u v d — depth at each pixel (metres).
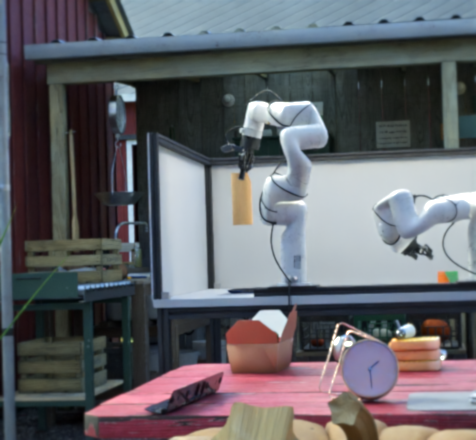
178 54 7.124
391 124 9.306
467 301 3.953
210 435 0.525
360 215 5.198
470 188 5.129
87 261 6.079
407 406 1.842
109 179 9.506
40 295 5.538
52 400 5.644
